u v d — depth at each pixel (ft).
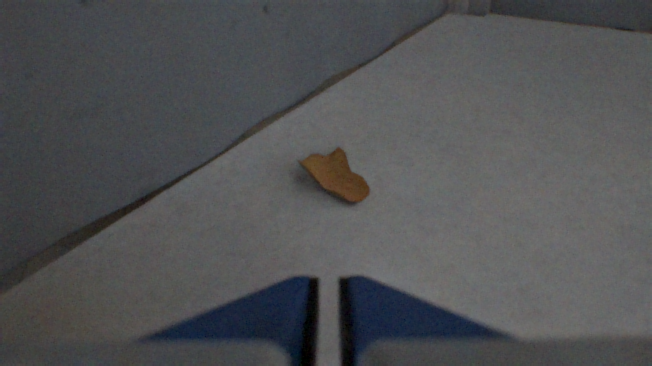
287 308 0.221
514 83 1.557
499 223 0.892
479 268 0.785
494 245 0.836
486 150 1.147
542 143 1.180
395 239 0.851
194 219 0.902
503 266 0.789
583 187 1.002
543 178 1.034
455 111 1.352
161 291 0.738
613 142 1.187
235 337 0.174
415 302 0.232
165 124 0.965
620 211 0.926
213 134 1.097
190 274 0.772
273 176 1.040
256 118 1.270
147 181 0.968
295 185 1.008
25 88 0.720
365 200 0.959
